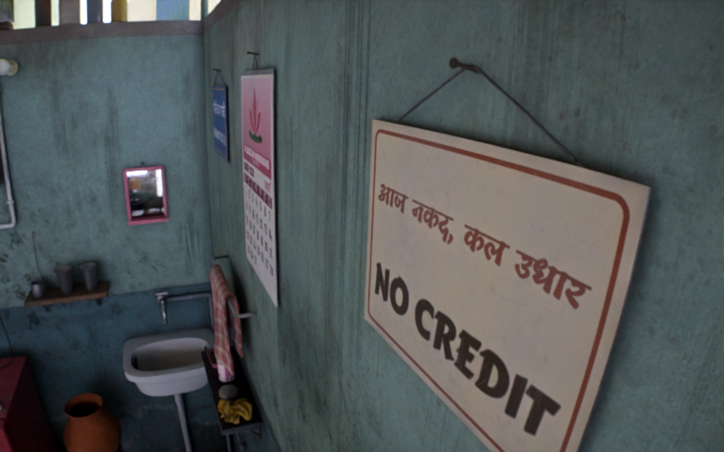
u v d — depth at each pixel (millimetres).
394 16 405
